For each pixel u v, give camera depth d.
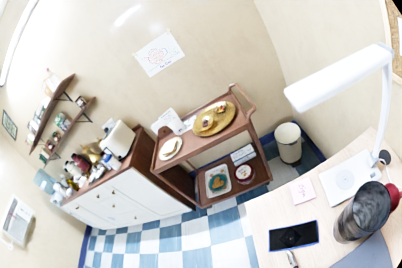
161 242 1.357
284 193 0.437
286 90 0.183
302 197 0.381
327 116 0.704
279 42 0.821
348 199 0.278
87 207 1.390
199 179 1.538
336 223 0.237
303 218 0.344
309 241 0.280
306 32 0.497
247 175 1.180
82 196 1.222
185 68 1.035
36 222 1.252
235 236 1.058
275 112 1.295
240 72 1.068
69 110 1.133
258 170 1.232
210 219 1.292
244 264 0.851
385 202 0.110
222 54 0.983
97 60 0.918
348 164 0.325
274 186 1.168
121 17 0.757
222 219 1.231
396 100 0.161
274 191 0.464
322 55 0.488
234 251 0.969
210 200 1.296
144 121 1.281
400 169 0.158
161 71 1.036
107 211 1.401
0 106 0.875
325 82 0.142
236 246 0.992
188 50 0.956
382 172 0.221
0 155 1.013
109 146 0.970
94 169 1.074
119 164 0.997
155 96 1.152
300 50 0.648
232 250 0.983
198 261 1.042
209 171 1.529
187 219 1.418
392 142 0.219
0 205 0.739
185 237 1.279
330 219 0.285
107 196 1.199
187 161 1.487
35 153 1.428
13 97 0.886
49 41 0.711
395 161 0.188
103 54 0.899
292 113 1.308
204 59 1.002
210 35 0.897
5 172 1.037
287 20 0.573
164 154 0.984
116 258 1.435
